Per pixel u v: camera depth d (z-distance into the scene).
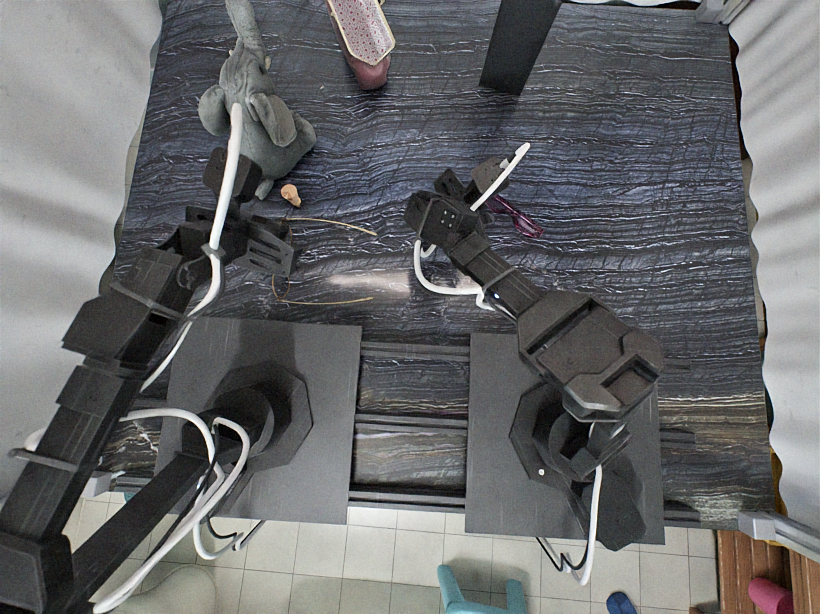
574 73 0.853
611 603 1.373
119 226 1.629
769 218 0.764
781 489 0.698
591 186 0.806
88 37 0.685
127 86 0.783
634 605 1.383
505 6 0.650
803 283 0.682
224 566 1.402
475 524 0.657
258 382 0.689
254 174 0.379
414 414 0.718
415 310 0.759
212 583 1.382
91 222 0.731
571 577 1.399
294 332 0.714
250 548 1.412
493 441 0.681
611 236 0.787
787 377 0.690
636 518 0.610
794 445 0.672
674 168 0.814
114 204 0.773
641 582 1.396
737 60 0.855
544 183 0.807
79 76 0.681
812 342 0.662
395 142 0.823
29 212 0.607
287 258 0.429
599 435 0.426
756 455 0.713
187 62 0.856
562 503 0.664
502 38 0.713
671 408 0.727
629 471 0.673
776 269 0.732
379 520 1.430
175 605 1.175
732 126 0.832
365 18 0.833
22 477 0.280
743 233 0.789
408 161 0.815
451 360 0.713
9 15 0.563
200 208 0.429
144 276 0.322
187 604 1.231
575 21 0.877
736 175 0.811
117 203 0.780
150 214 0.793
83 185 0.699
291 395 0.686
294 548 1.413
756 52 0.809
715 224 0.792
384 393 0.731
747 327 0.755
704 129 0.830
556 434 0.606
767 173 0.770
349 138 0.824
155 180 0.806
